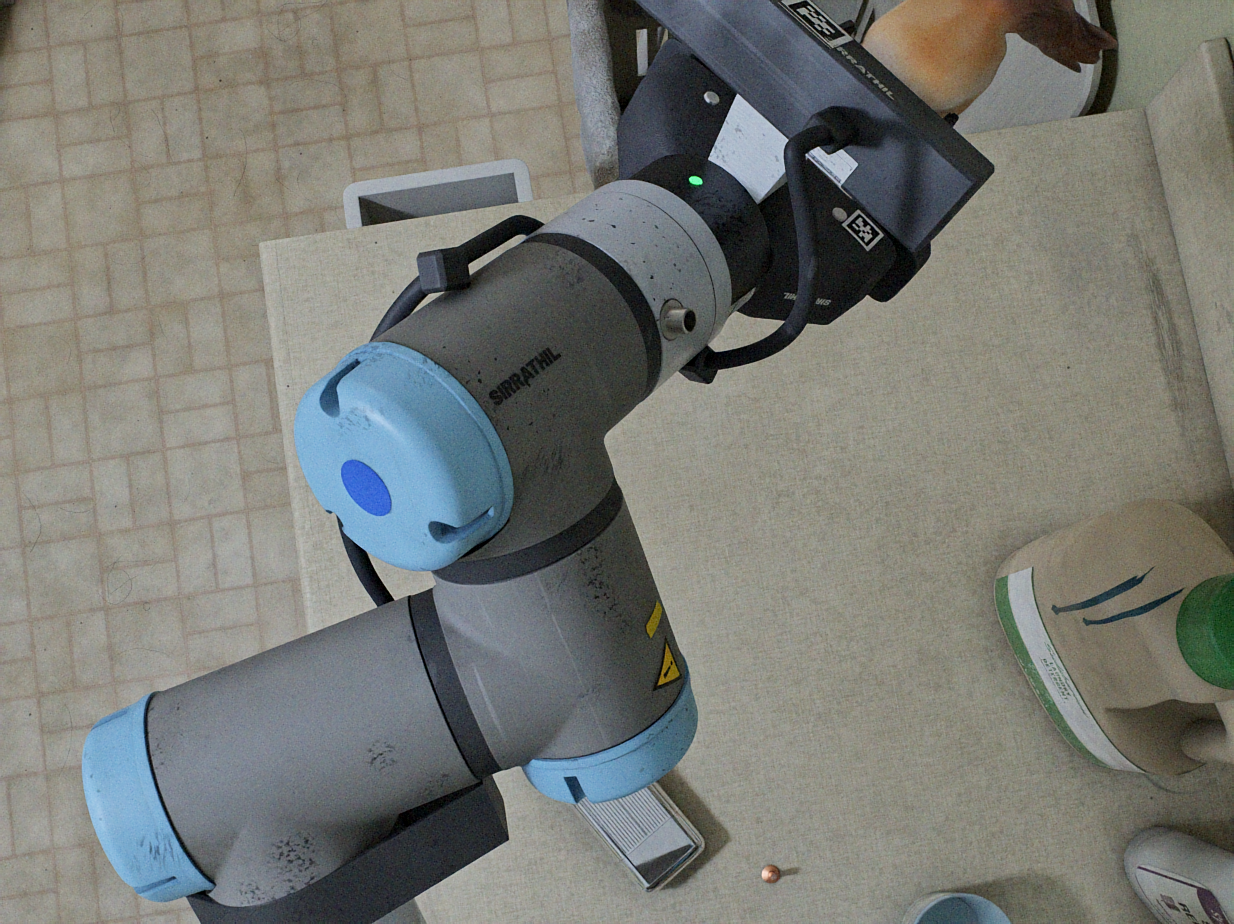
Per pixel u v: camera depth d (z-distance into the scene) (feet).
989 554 3.000
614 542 1.315
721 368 1.497
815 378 3.061
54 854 5.834
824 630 2.975
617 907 2.885
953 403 3.052
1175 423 3.045
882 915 2.883
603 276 1.313
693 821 2.913
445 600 1.346
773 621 2.978
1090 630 2.426
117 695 5.938
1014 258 3.103
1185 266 3.071
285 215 6.271
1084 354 3.069
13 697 5.936
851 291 1.581
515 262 1.309
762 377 3.061
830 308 1.604
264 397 6.141
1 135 6.330
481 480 1.177
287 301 3.087
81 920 5.793
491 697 1.322
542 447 1.235
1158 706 2.558
